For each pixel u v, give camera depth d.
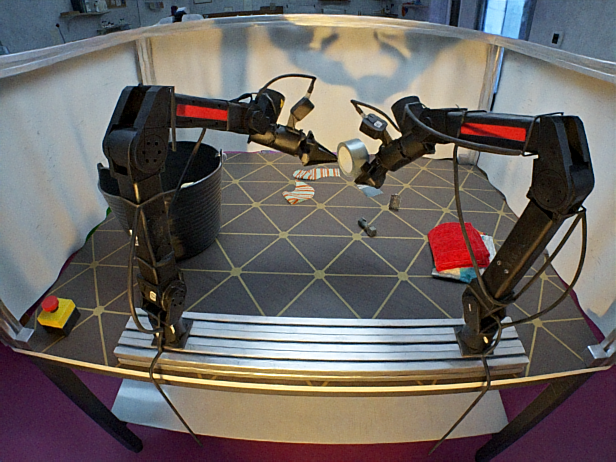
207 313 0.670
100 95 0.938
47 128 0.726
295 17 1.035
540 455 1.027
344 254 0.884
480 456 1.017
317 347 0.609
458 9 1.486
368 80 1.219
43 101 0.694
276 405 1.041
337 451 1.117
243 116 0.590
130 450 1.065
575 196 0.342
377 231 0.966
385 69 1.190
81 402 0.778
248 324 0.657
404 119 0.609
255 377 0.595
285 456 1.100
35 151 0.683
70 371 0.742
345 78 1.221
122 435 0.956
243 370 0.581
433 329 0.639
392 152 0.651
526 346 0.637
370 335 0.632
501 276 0.482
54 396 1.197
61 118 0.765
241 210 1.049
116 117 0.414
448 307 0.735
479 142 0.461
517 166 1.065
